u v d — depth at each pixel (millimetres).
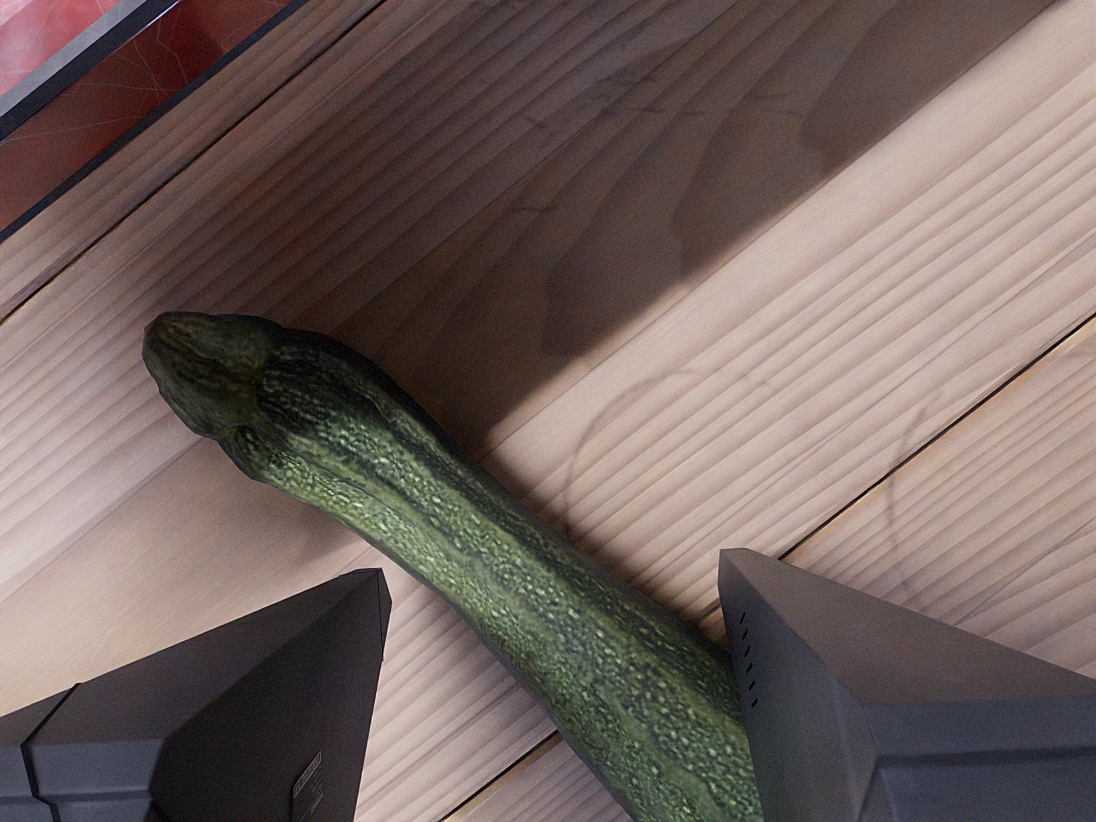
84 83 98
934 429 182
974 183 183
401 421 168
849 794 88
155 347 158
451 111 193
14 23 96
